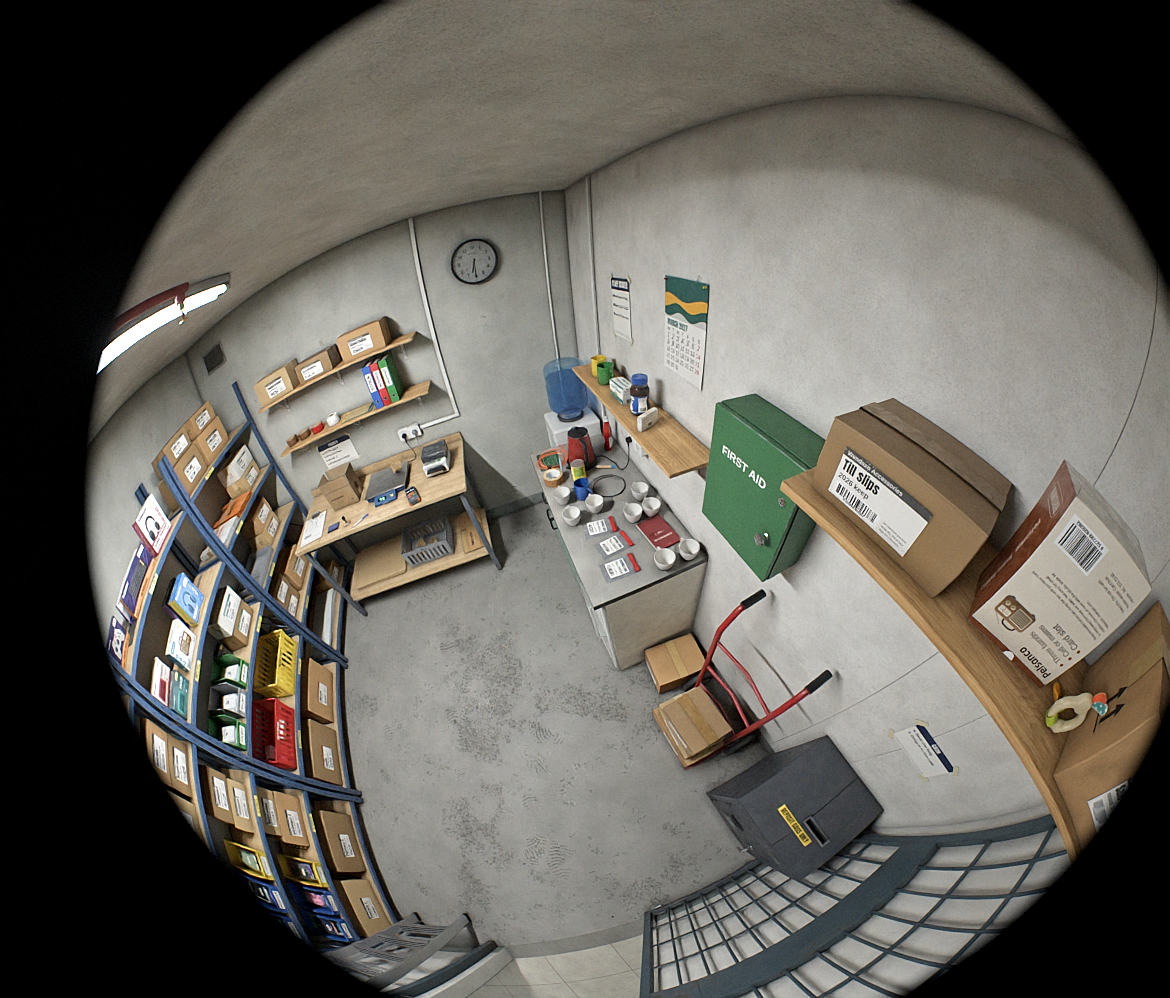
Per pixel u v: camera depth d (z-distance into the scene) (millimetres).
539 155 773
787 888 636
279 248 523
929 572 333
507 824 1174
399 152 388
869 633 727
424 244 1370
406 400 1740
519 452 2634
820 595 881
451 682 1794
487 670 1888
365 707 1531
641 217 1011
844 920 263
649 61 240
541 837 1143
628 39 169
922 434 389
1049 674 180
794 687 1122
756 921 485
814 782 838
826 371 645
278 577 1350
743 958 283
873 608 701
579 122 524
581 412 2259
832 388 648
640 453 1721
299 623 1361
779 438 712
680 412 1303
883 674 694
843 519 449
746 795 841
